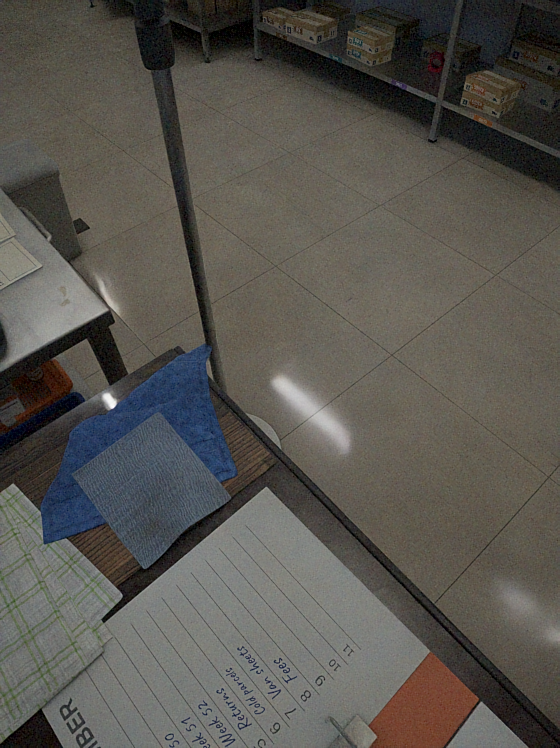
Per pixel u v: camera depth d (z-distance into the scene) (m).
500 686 0.486
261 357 1.712
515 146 2.512
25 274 0.759
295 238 2.090
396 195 2.263
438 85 2.453
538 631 1.185
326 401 1.599
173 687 0.490
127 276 1.971
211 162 2.459
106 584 0.550
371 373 1.662
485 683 0.488
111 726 0.470
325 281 1.930
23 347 0.673
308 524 0.592
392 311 1.829
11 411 1.250
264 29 2.990
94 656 0.504
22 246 0.801
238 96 2.890
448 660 0.502
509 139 2.554
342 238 2.085
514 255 2.005
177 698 0.484
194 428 0.661
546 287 1.892
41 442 0.661
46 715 0.475
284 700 0.482
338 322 1.802
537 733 0.461
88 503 0.602
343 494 1.410
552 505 1.375
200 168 2.429
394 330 1.774
